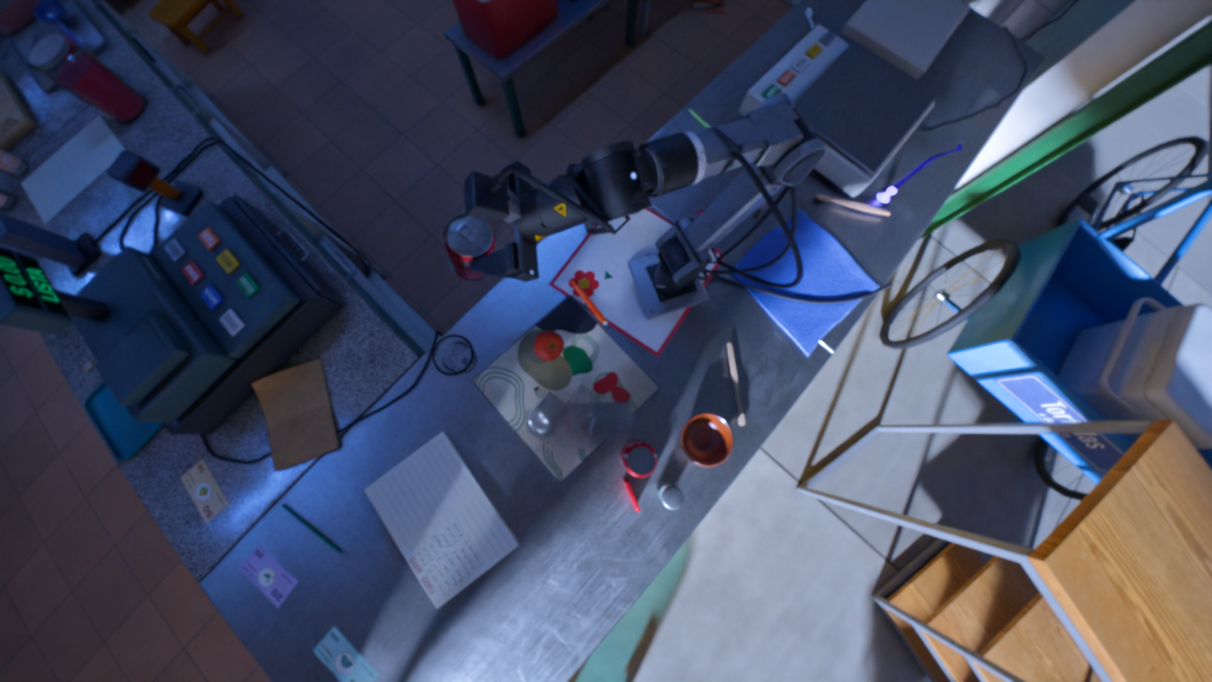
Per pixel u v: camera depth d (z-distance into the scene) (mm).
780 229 888
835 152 848
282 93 2094
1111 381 1114
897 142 838
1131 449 748
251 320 710
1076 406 1092
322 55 2156
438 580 714
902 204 914
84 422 1671
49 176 928
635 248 881
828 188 922
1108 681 660
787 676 1472
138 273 683
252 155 1765
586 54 2153
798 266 466
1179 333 1019
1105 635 643
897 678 1467
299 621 704
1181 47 812
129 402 609
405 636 702
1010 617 1291
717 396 808
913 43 996
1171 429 730
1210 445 950
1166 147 1579
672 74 2124
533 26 1630
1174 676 624
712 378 816
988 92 1000
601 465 775
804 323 840
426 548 727
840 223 901
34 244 757
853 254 883
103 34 1046
